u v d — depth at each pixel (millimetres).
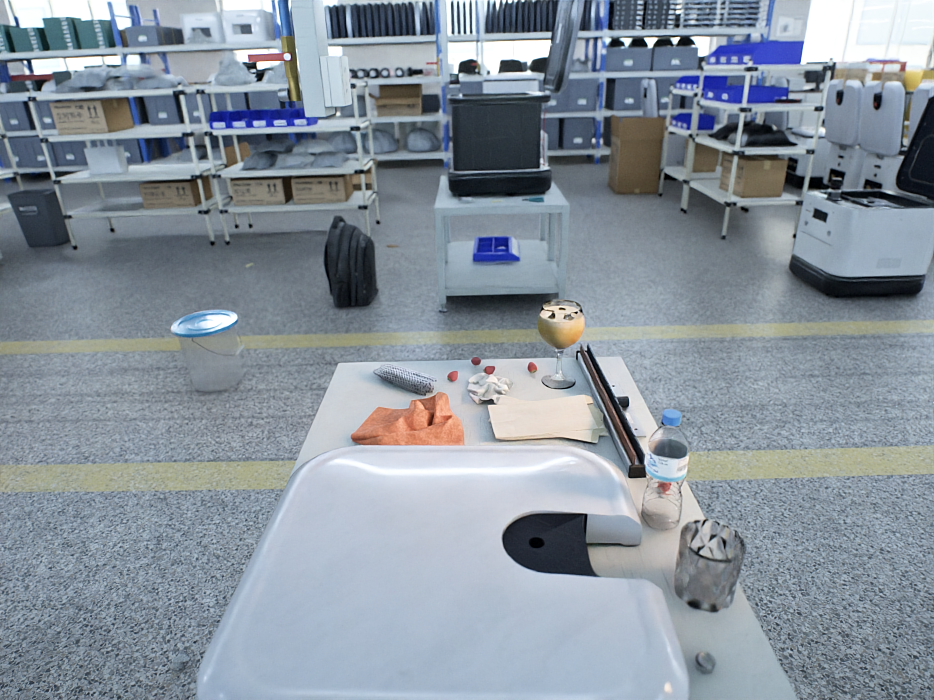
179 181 4804
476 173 3289
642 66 7801
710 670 714
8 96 7807
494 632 699
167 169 4892
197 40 7813
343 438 1202
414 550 815
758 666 723
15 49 7625
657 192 6280
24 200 4810
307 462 1031
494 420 1211
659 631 701
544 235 4184
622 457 1104
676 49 7725
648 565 876
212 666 678
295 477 993
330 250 3365
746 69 4120
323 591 759
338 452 1047
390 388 1384
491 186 3311
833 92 5463
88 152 4723
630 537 903
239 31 7773
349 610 730
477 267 3686
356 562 801
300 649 688
